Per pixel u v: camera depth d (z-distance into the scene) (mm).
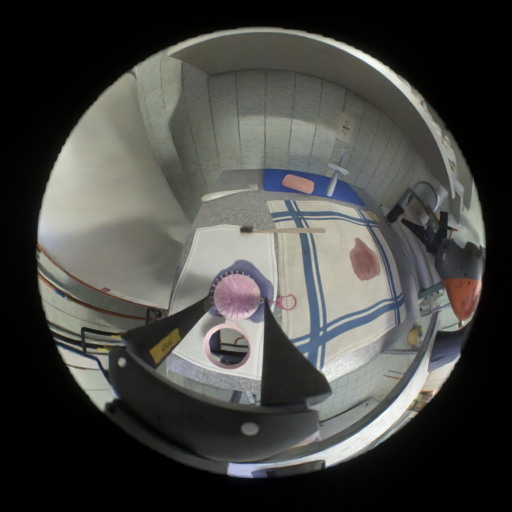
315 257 195
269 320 90
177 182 397
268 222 235
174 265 295
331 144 256
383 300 142
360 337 117
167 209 241
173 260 287
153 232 199
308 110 161
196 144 266
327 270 182
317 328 137
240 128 239
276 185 306
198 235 220
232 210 255
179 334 68
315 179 347
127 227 126
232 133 254
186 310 93
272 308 155
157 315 359
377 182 323
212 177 410
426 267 113
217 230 223
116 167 53
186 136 225
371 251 202
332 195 297
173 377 422
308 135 247
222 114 183
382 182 309
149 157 130
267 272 182
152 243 202
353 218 254
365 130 145
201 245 207
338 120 160
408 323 94
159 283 252
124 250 129
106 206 65
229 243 209
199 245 207
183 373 91
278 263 190
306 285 171
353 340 117
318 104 130
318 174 385
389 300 139
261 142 290
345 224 240
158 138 183
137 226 150
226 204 268
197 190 458
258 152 326
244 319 146
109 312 172
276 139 278
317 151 296
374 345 101
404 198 184
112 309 213
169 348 51
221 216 246
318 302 157
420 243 144
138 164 103
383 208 407
